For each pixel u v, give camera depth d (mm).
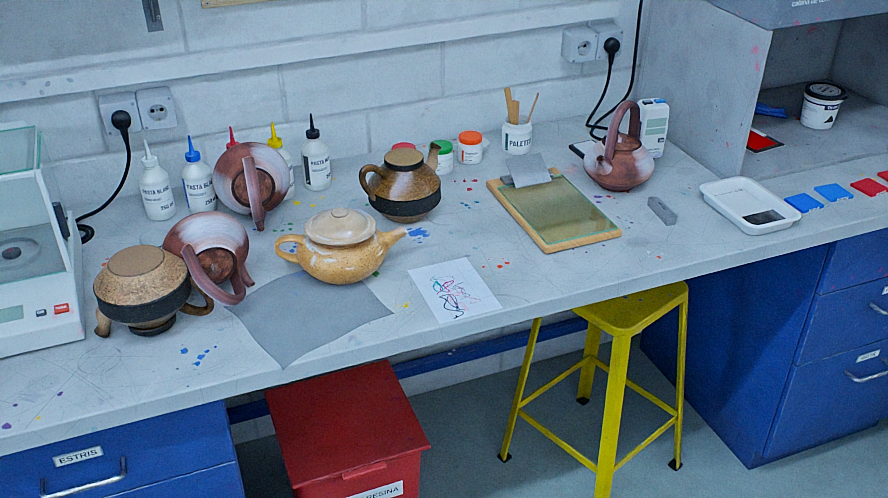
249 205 1693
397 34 1884
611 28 2073
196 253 1463
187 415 1409
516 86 2113
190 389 1339
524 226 1717
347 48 1858
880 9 1743
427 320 1483
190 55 1758
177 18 1712
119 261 1385
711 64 1854
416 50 1952
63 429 1287
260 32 1791
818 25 2251
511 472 2333
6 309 1402
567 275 1596
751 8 1692
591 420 2498
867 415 2314
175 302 1391
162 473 1459
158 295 1362
